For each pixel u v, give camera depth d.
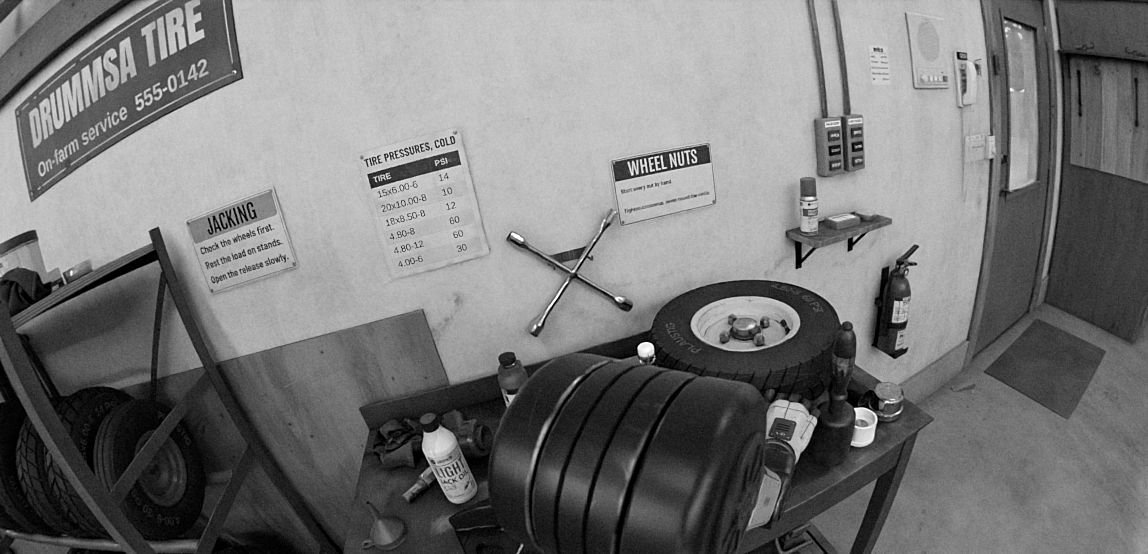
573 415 0.162
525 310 1.090
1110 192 1.360
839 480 0.637
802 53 1.061
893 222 1.338
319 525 1.129
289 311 0.937
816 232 1.132
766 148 1.121
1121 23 0.910
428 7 0.820
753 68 1.042
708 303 0.969
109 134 0.661
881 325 1.406
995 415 1.453
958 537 1.038
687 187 1.093
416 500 0.783
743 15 0.990
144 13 0.603
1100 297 1.538
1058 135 1.625
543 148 0.981
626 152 1.031
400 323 1.010
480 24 0.860
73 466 0.343
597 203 1.053
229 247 0.848
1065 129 1.596
